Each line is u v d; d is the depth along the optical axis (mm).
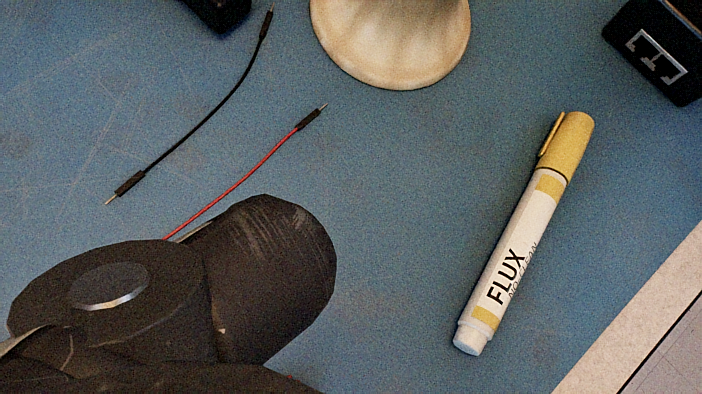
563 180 304
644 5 319
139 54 294
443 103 320
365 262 290
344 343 278
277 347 79
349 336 279
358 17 297
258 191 288
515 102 328
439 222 302
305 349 274
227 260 73
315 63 311
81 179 274
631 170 332
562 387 296
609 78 344
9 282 258
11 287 258
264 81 303
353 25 300
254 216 79
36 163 272
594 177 326
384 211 298
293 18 315
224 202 284
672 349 1224
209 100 295
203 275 69
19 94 278
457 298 294
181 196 281
